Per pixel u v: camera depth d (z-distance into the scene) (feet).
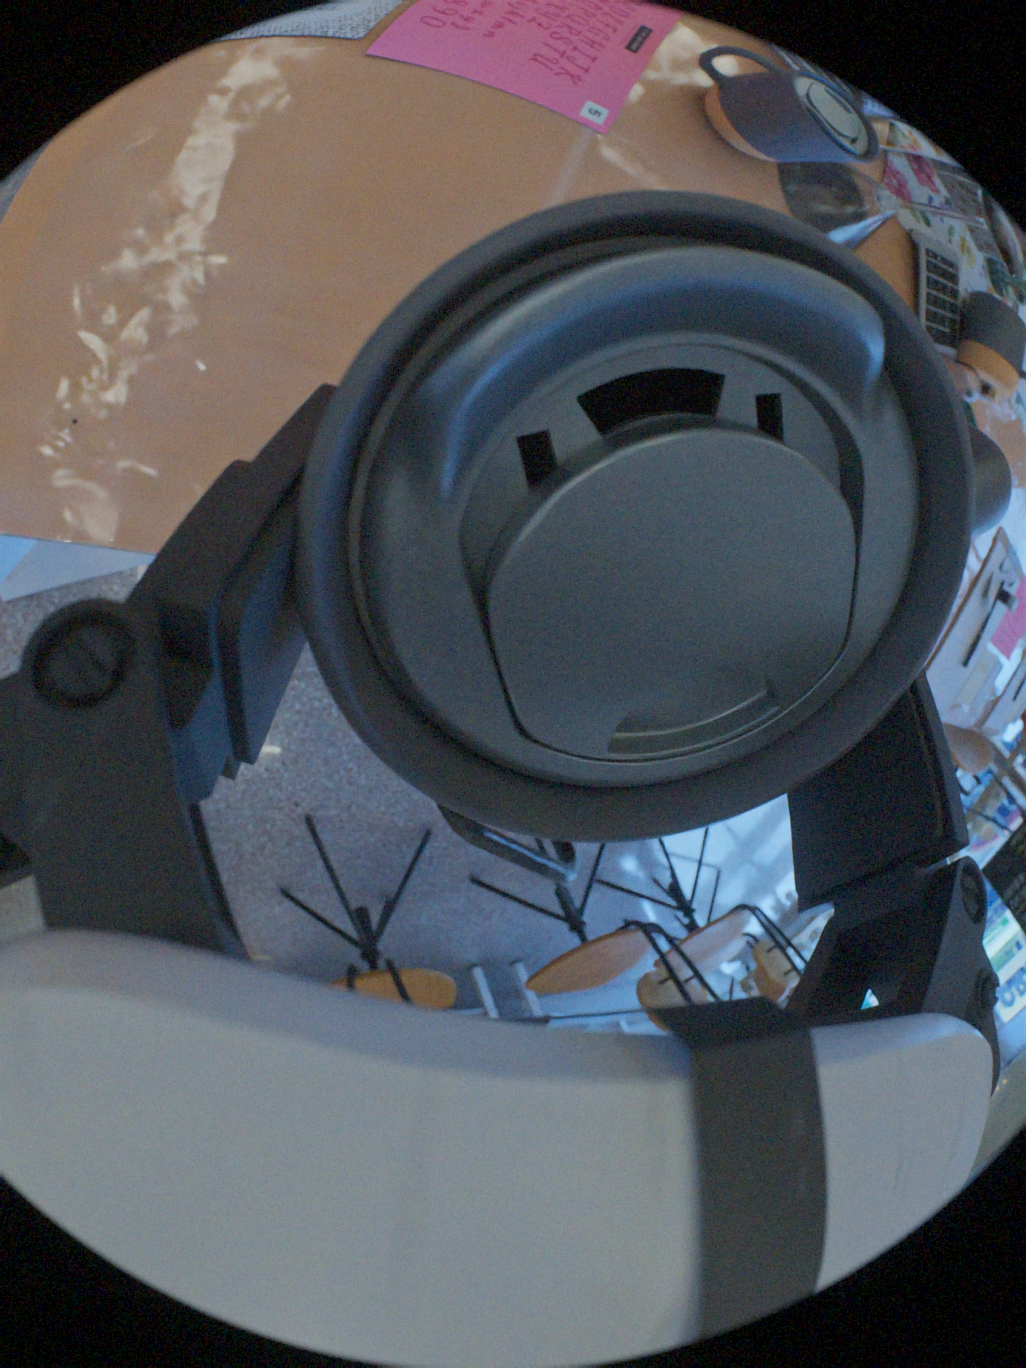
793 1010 0.203
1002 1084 5.824
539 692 0.228
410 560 0.187
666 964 4.437
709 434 0.165
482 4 0.384
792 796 0.285
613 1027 13.674
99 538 0.933
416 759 0.230
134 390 0.796
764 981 7.190
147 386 0.802
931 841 0.182
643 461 0.171
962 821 0.179
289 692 4.231
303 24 0.339
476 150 0.693
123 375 0.769
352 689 0.201
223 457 0.940
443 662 0.215
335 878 4.916
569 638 0.212
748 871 9.269
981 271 0.972
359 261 0.793
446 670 0.217
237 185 0.618
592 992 8.246
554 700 0.230
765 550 0.193
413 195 0.733
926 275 0.948
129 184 0.520
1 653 3.148
